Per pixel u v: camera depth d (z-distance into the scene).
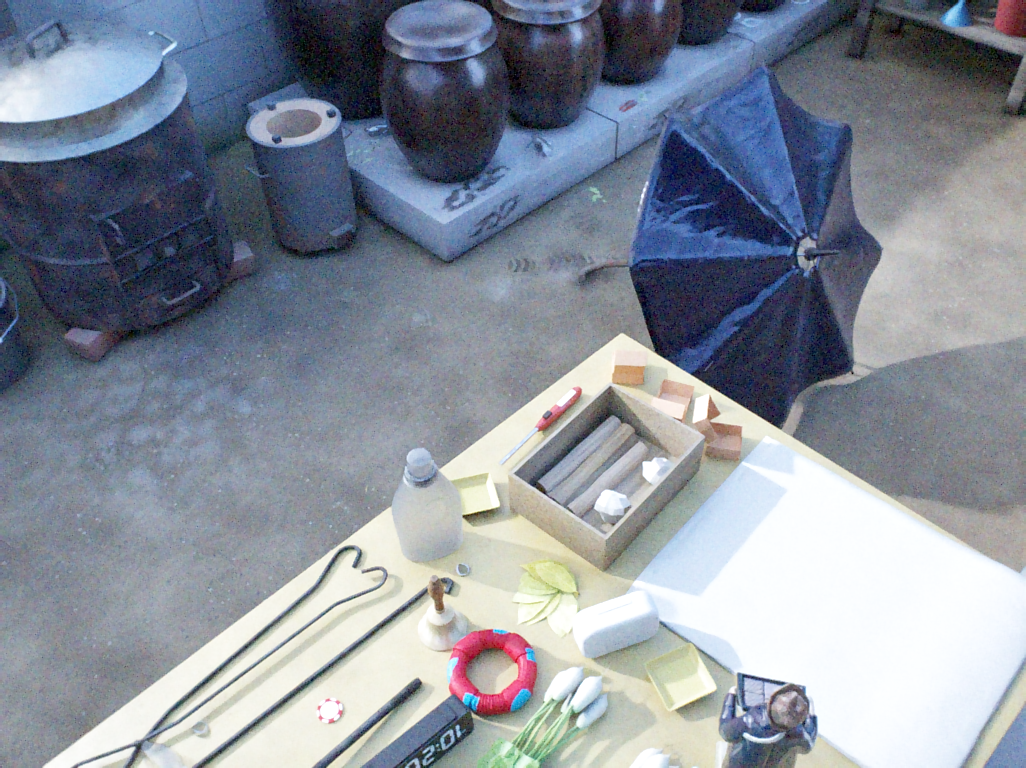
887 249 2.900
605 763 1.390
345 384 2.551
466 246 2.921
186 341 2.689
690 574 1.604
